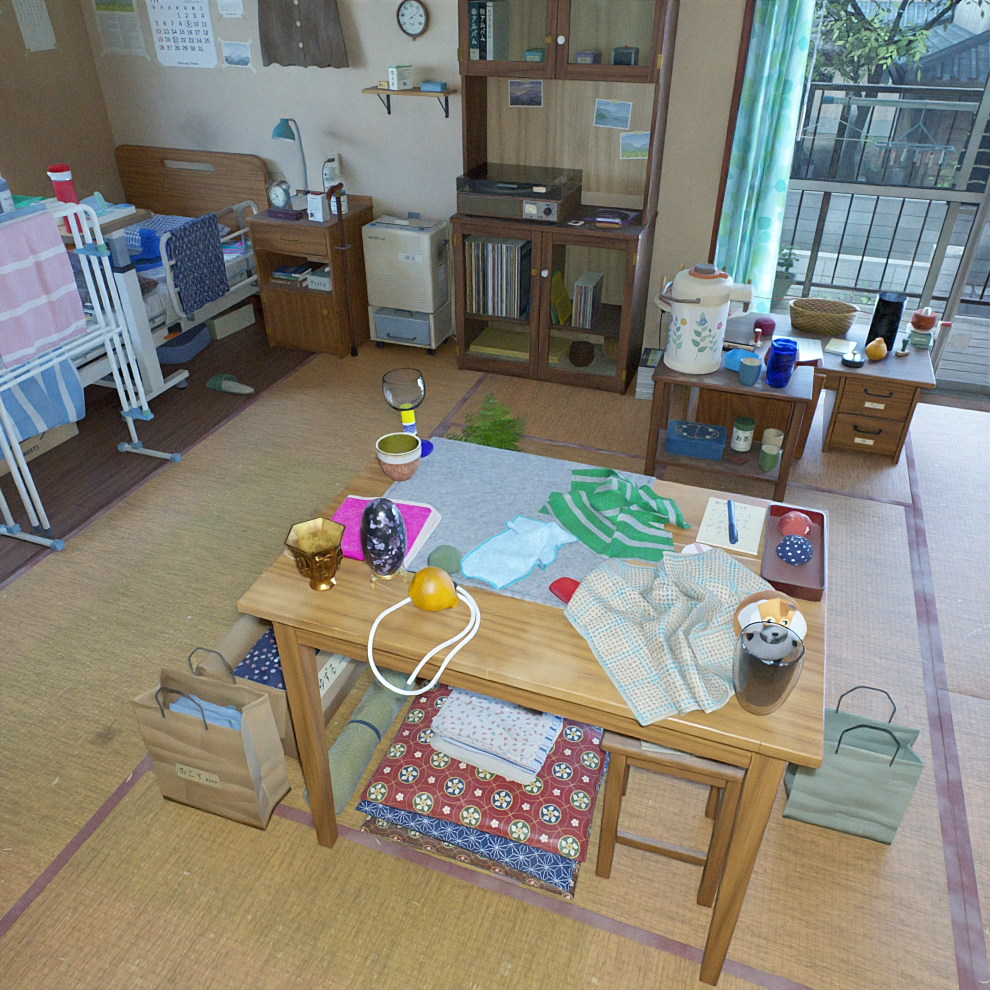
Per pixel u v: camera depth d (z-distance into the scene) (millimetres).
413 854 1669
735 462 2705
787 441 2526
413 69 3417
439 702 1798
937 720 1967
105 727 1950
